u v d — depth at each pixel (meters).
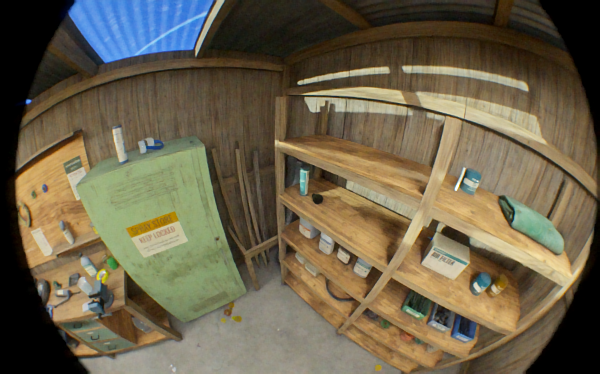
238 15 0.592
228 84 1.096
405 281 0.552
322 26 0.814
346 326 0.980
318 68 1.134
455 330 0.409
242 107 1.263
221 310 1.227
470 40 0.363
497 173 0.478
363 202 1.067
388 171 0.622
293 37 0.995
